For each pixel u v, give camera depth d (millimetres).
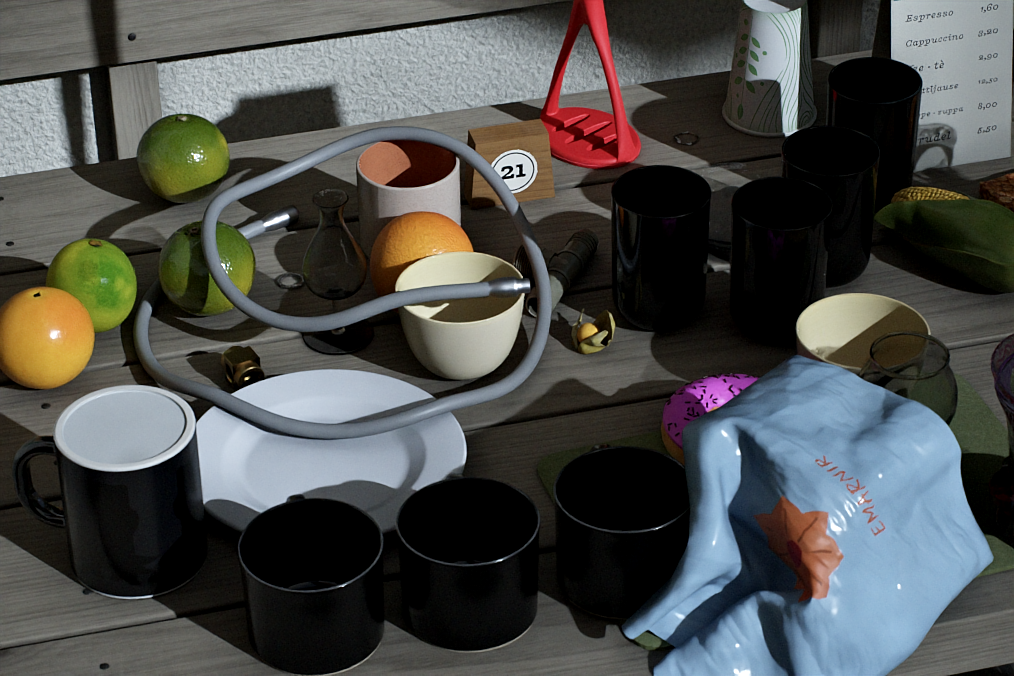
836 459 1796
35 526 1935
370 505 1936
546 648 1823
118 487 1813
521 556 1791
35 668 1814
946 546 1830
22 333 2020
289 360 2092
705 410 1978
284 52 2864
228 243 2103
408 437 1993
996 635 1855
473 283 2023
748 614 1793
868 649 1791
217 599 1868
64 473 1831
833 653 1782
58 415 2040
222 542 1917
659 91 2408
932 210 2150
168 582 1868
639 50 2972
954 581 1826
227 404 2001
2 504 1958
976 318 2122
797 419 1818
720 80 2422
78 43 2740
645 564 1812
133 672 1810
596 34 2266
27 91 2814
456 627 1808
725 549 1792
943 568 1822
